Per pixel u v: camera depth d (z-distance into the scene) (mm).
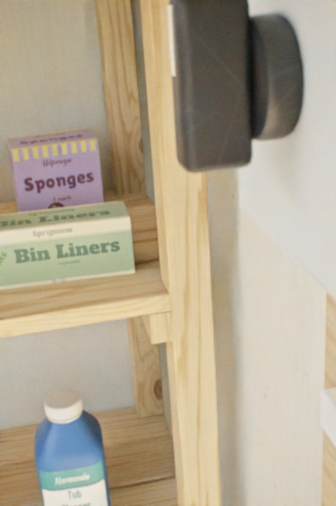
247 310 644
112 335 1049
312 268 224
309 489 544
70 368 1055
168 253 620
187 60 210
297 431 553
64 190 812
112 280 673
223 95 216
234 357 717
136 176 921
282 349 561
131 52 862
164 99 569
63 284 673
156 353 1026
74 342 1040
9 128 907
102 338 1048
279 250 534
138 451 987
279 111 211
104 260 675
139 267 698
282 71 206
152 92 578
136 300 632
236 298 676
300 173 223
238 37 211
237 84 216
